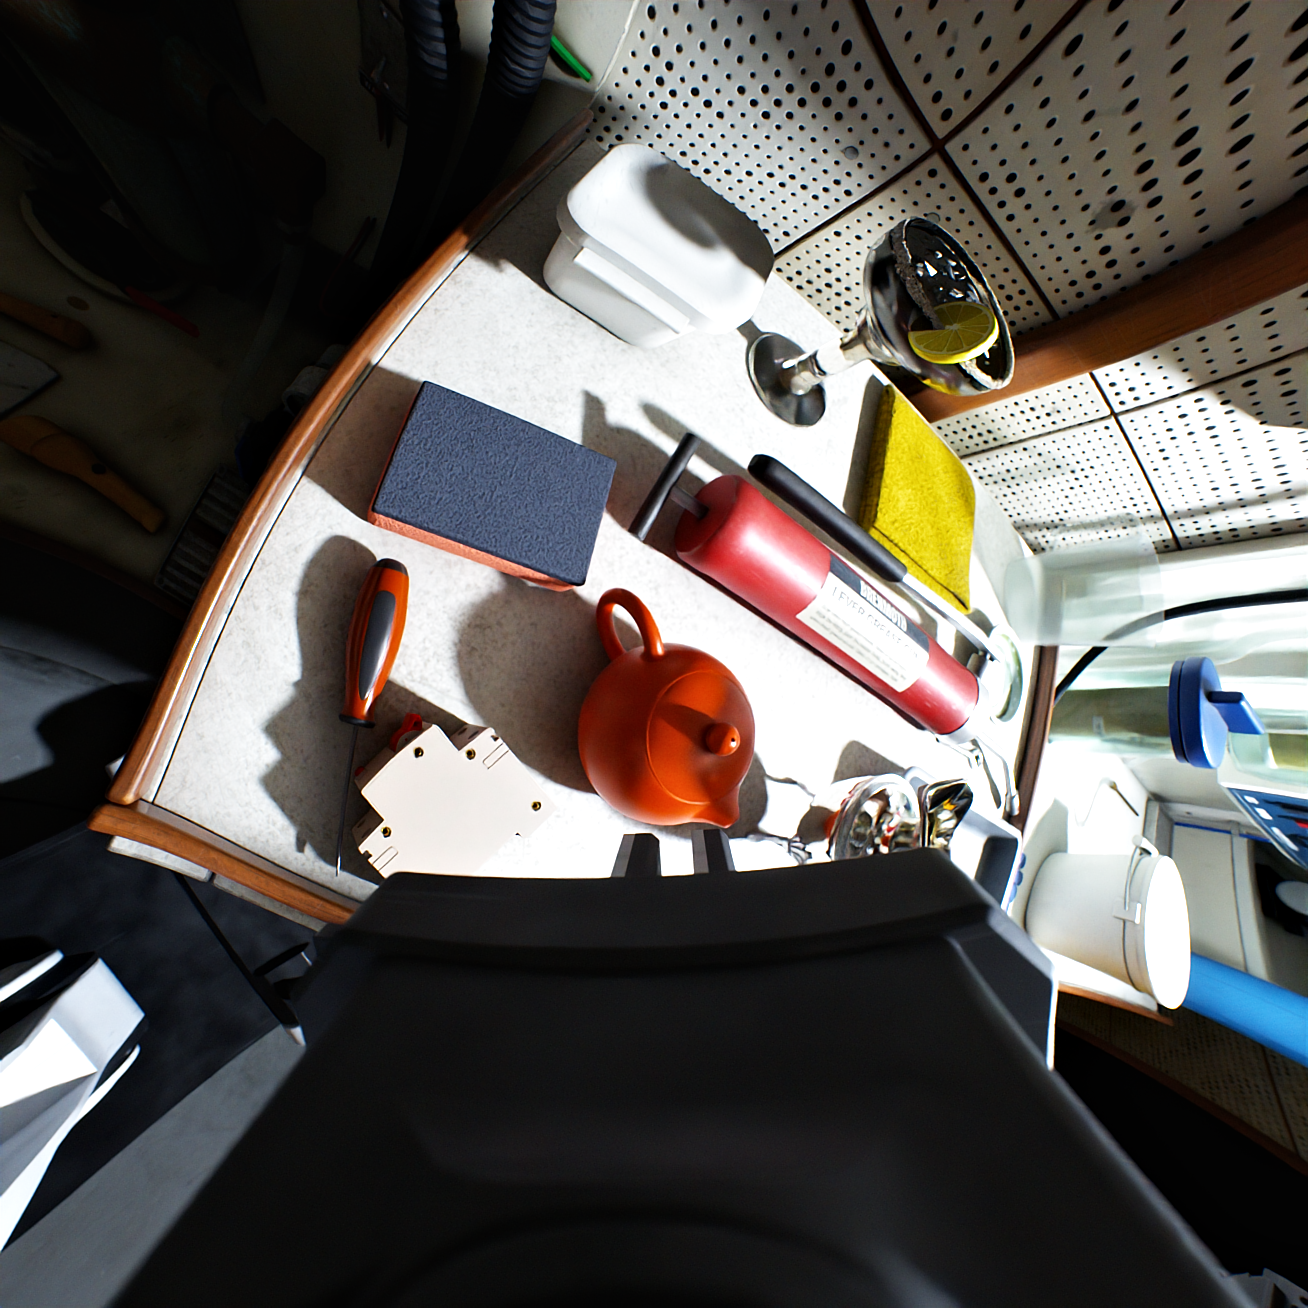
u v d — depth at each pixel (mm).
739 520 332
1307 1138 1540
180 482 626
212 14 416
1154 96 290
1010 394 477
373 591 262
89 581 836
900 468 475
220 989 758
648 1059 54
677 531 371
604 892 90
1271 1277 217
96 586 841
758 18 306
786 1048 53
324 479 274
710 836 149
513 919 82
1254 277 318
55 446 529
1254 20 273
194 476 637
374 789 244
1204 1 270
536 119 395
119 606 859
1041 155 316
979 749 536
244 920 776
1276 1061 1590
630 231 283
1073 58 285
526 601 325
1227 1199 3368
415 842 250
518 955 73
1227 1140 3583
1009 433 556
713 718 293
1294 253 308
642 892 89
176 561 620
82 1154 689
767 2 300
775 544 344
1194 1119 3383
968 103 308
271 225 574
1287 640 597
